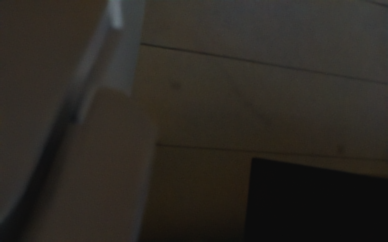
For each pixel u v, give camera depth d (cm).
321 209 60.0
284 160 80.6
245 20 76.4
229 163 76.3
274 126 79.5
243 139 77.2
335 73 84.2
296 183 63.4
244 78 76.8
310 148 82.6
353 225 56.3
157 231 71.8
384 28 88.6
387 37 89.0
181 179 73.1
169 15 71.2
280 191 65.4
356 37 85.9
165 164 71.9
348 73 85.4
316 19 82.1
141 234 70.8
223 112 75.5
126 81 5.2
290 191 64.0
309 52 81.7
